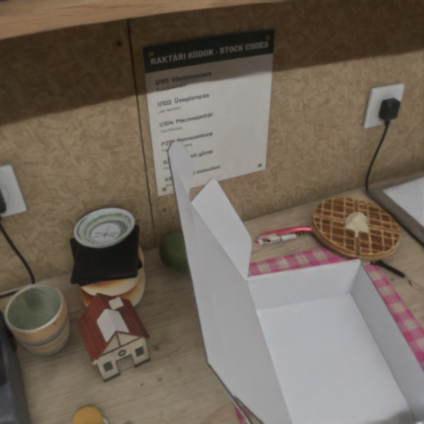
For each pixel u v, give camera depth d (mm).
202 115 666
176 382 580
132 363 600
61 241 703
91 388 572
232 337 391
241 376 356
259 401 372
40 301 627
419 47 761
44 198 642
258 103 694
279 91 699
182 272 744
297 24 636
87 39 530
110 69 566
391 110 783
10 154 578
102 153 638
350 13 660
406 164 960
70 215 680
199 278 356
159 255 738
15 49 500
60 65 535
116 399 560
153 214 748
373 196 883
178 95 628
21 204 622
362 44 706
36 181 620
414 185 898
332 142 819
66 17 343
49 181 629
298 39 653
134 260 618
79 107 580
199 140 692
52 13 336
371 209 851
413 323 645
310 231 811
